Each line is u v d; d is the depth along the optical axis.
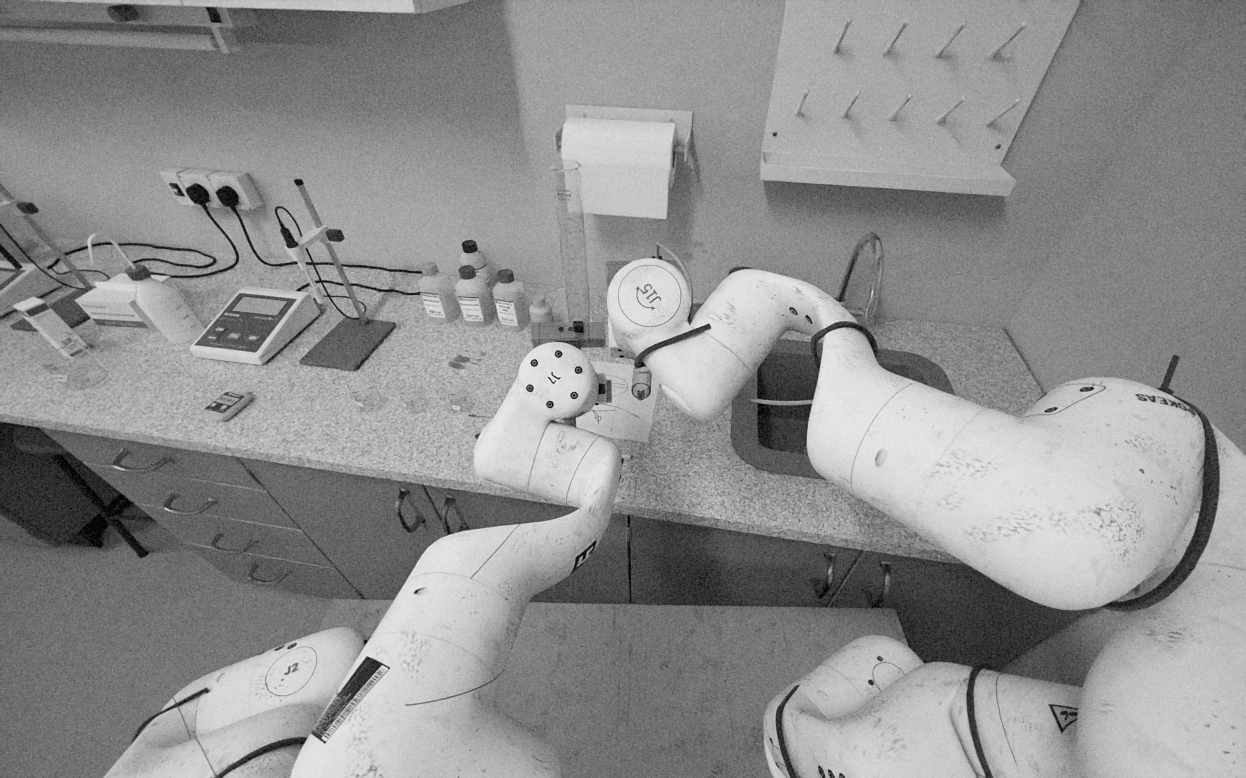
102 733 1.285
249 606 1.527
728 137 0.988
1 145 1.287
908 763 0.337
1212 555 0.263
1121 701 0.229
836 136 0.942
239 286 1.281
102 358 1.066
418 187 1.174
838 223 1.069
